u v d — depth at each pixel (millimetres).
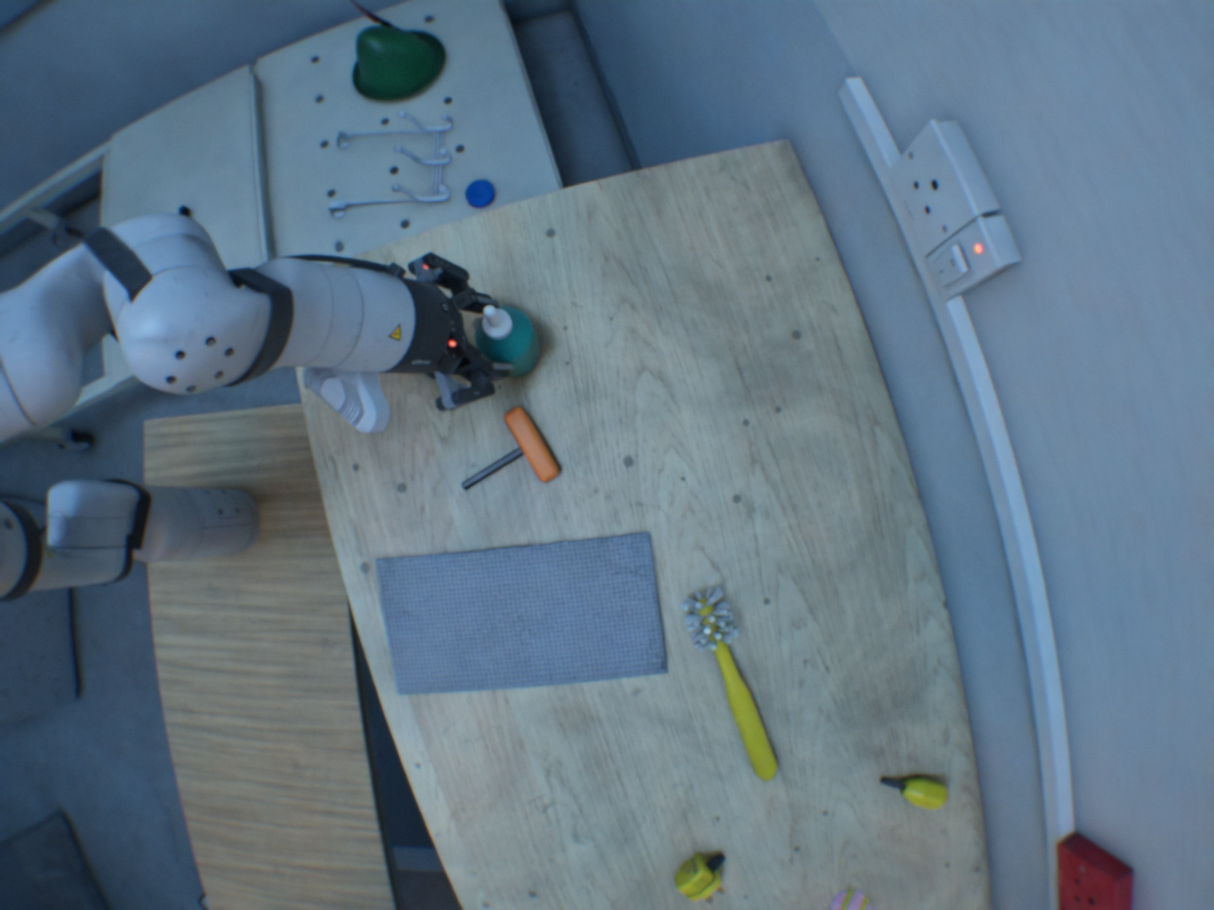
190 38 1240
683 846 577
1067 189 299
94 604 1478
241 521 720
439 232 650
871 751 587
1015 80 303
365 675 779
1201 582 256
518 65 1266
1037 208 331
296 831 718
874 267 581
